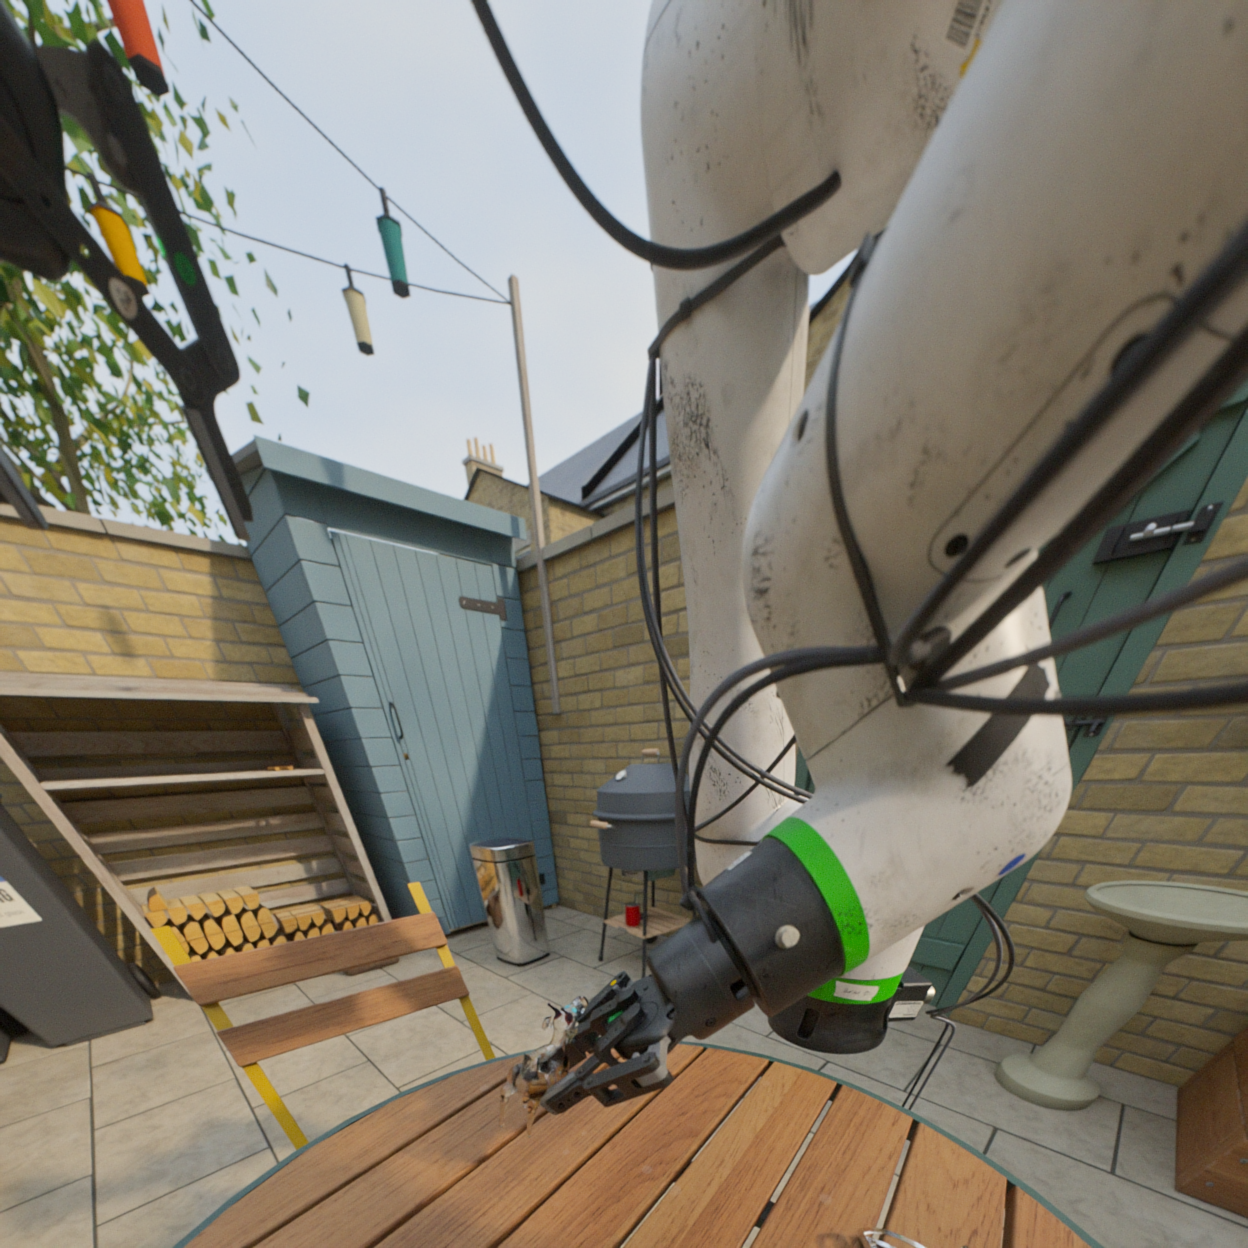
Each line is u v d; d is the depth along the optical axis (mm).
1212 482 1031
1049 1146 1371
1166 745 1249
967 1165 387
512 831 3002
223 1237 350
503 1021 2100
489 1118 454
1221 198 87
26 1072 1868
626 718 2375
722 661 394
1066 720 1348
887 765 207
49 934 1824
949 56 180
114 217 1216
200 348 189
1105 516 117
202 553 2020
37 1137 1540
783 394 293
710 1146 414
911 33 179
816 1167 390
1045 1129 1430
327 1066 1838
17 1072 1869
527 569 2354
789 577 183
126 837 2218
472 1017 905
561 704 2625
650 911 2588
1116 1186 1244
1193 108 82
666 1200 366
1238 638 1102
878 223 232
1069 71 88
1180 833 1306
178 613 2047
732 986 281
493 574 2305
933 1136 416
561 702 2619
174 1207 1280
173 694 1822
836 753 218
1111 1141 1380
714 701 197
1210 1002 1425
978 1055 1768
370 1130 445
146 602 1975
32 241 160
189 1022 2184
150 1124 1577
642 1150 412
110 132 156
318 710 2416
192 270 175
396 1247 339
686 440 313
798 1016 532
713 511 330
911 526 147
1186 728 1213
